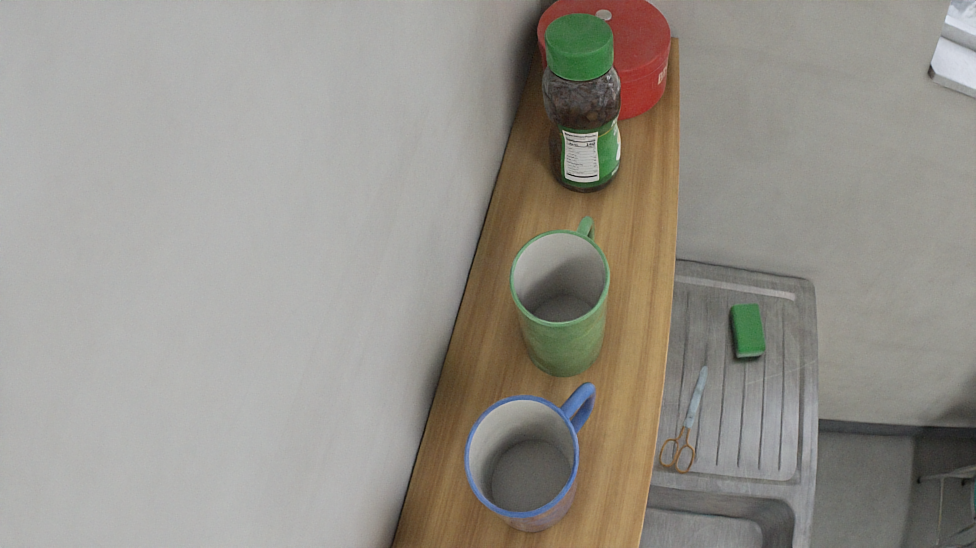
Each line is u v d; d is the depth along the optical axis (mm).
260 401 238
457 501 421
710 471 852
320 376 291
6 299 103
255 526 235
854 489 1441
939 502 1161
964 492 1234
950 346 980
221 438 210
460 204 491
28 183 108
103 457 142
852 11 531
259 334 235
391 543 413
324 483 302
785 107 707
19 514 101
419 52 366
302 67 241
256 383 234
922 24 479
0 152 96
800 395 875
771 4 586
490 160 567
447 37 411
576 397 367
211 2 173
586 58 430
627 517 387
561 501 327
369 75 305
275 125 229
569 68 442
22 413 108
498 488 415
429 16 373
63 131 119
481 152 534
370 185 325
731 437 874
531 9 670
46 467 116
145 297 164
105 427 144
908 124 613
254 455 234
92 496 135
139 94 149
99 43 126
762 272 1039
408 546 406
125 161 148
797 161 778
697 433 893
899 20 498
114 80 136
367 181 321
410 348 416
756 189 865
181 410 185
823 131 708
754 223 934
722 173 866
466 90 470
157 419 171
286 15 221
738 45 660
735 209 923
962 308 856
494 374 476
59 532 117
